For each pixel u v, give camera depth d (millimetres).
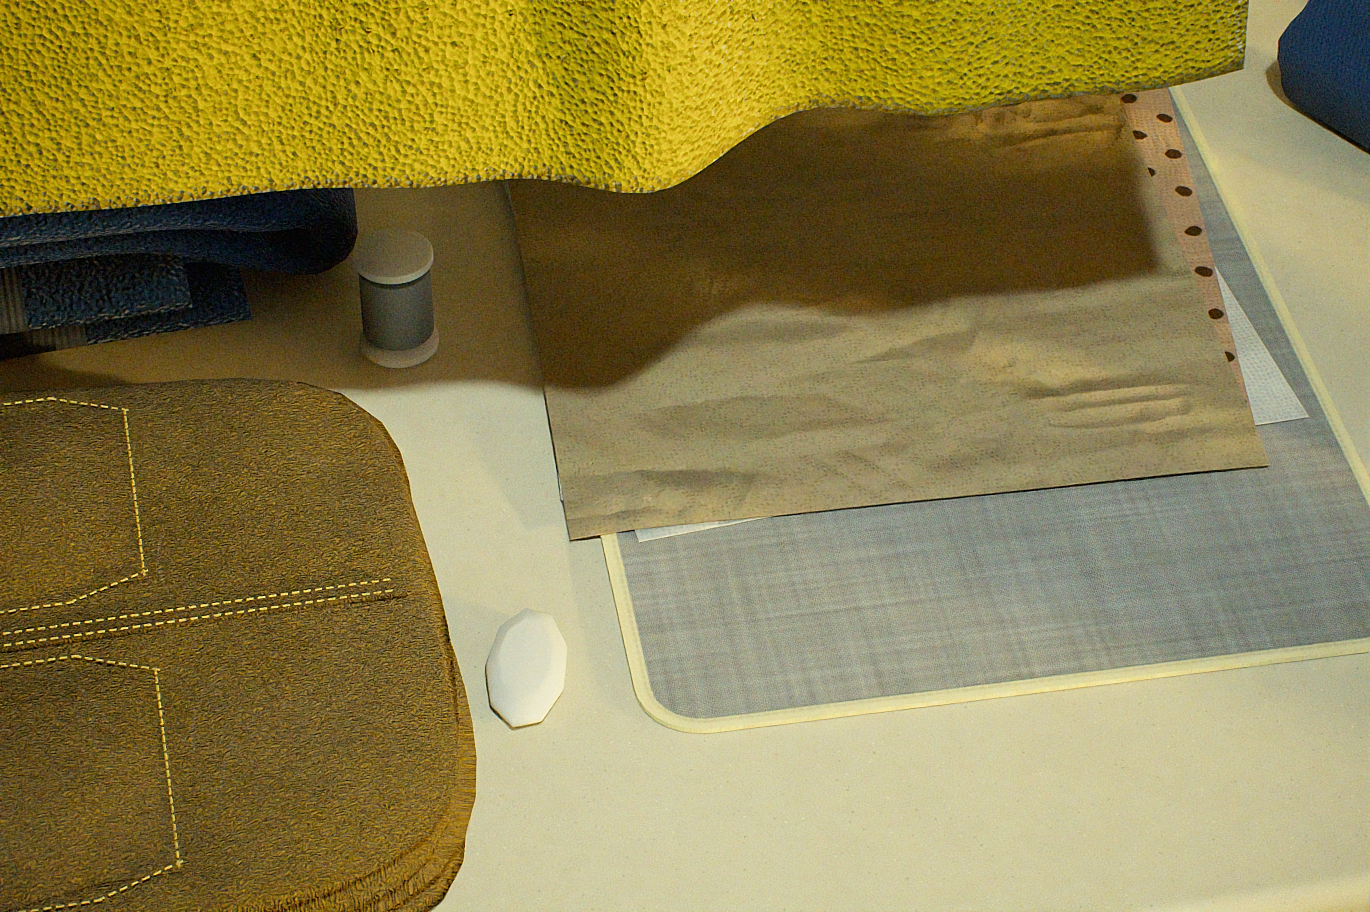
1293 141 1257
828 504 1094
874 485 1100
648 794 1002
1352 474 1110
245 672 994
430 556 1081
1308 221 1220
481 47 910
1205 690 1037
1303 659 1046
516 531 1090
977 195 1219
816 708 1026
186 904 927
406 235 1140
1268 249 1207
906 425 1121
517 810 997
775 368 1143
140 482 1061
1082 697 1034
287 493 1056
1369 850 987
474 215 1219
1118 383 1138
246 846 944
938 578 1071
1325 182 1238
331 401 1091
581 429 1119
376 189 1231
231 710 982
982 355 1149
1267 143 1256
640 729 1023
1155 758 1015
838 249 1194
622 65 904
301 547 1038
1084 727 1025
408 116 918
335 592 1019
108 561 1029
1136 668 1040
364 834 947
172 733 977
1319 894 977
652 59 903
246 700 985
